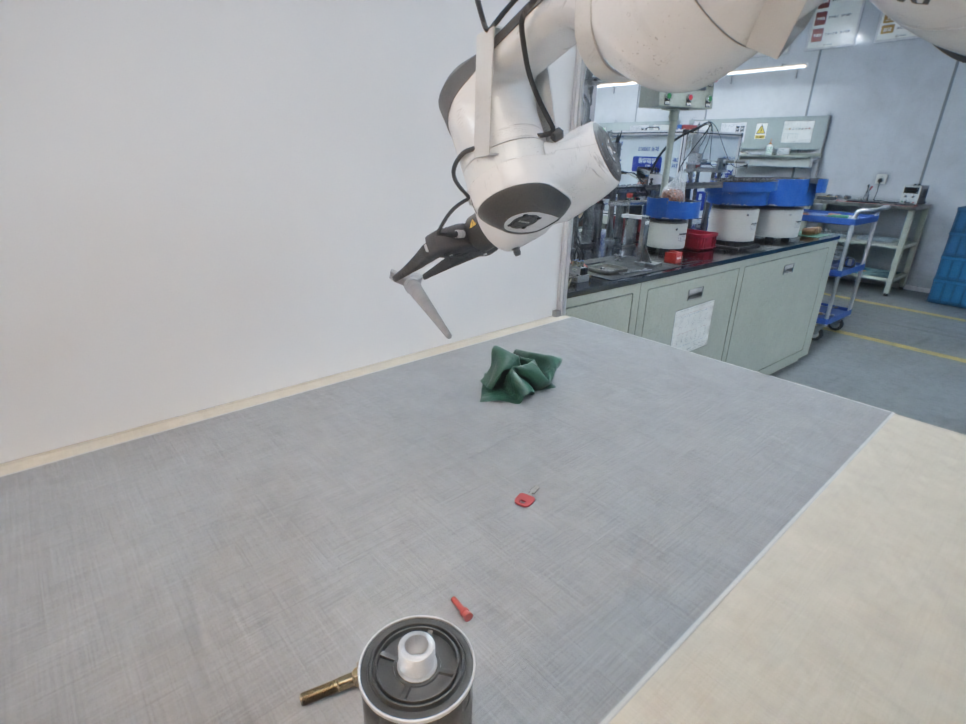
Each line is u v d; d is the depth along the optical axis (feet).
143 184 2.622
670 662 1.627
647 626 1.745
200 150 2.740
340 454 2.693
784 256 8.581
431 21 3.367
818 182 8.418
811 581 1.946
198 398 3.098
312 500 2.339
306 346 3.454
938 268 15.081
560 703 1.497
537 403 3.273
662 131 11.262
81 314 2.610
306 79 2.978
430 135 3.602
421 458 2.670
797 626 1.759
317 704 1.483
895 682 1.577
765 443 2.863
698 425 3.041
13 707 1.461
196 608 1.784
